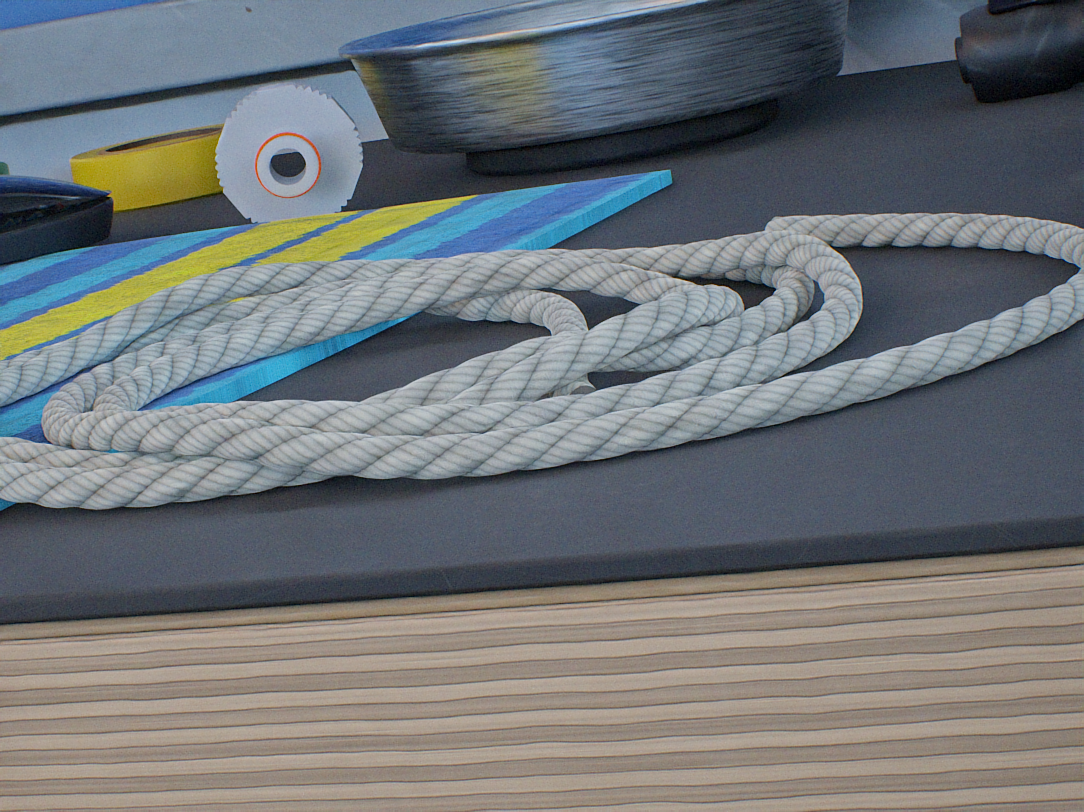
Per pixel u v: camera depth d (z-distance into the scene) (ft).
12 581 1.419
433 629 1.283
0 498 1.600
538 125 2.649
